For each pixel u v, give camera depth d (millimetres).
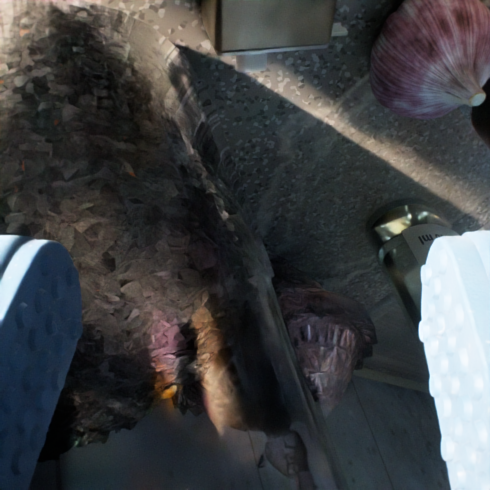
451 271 58
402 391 556
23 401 59
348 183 305
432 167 312
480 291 54
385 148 291
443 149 303
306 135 270
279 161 279
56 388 67
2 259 62
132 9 199
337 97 256
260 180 286
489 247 58
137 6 199
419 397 577
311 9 184
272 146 270
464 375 52
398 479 443
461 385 53
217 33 184
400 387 558
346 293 397
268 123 258
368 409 481
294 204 308
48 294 64
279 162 280
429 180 321
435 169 314
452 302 57
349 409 458
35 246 64
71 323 73
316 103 256
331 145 279
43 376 64
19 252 63
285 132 265
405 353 505
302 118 261
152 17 204
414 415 539
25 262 62
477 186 337
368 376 518
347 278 381
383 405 506
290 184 294
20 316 58
